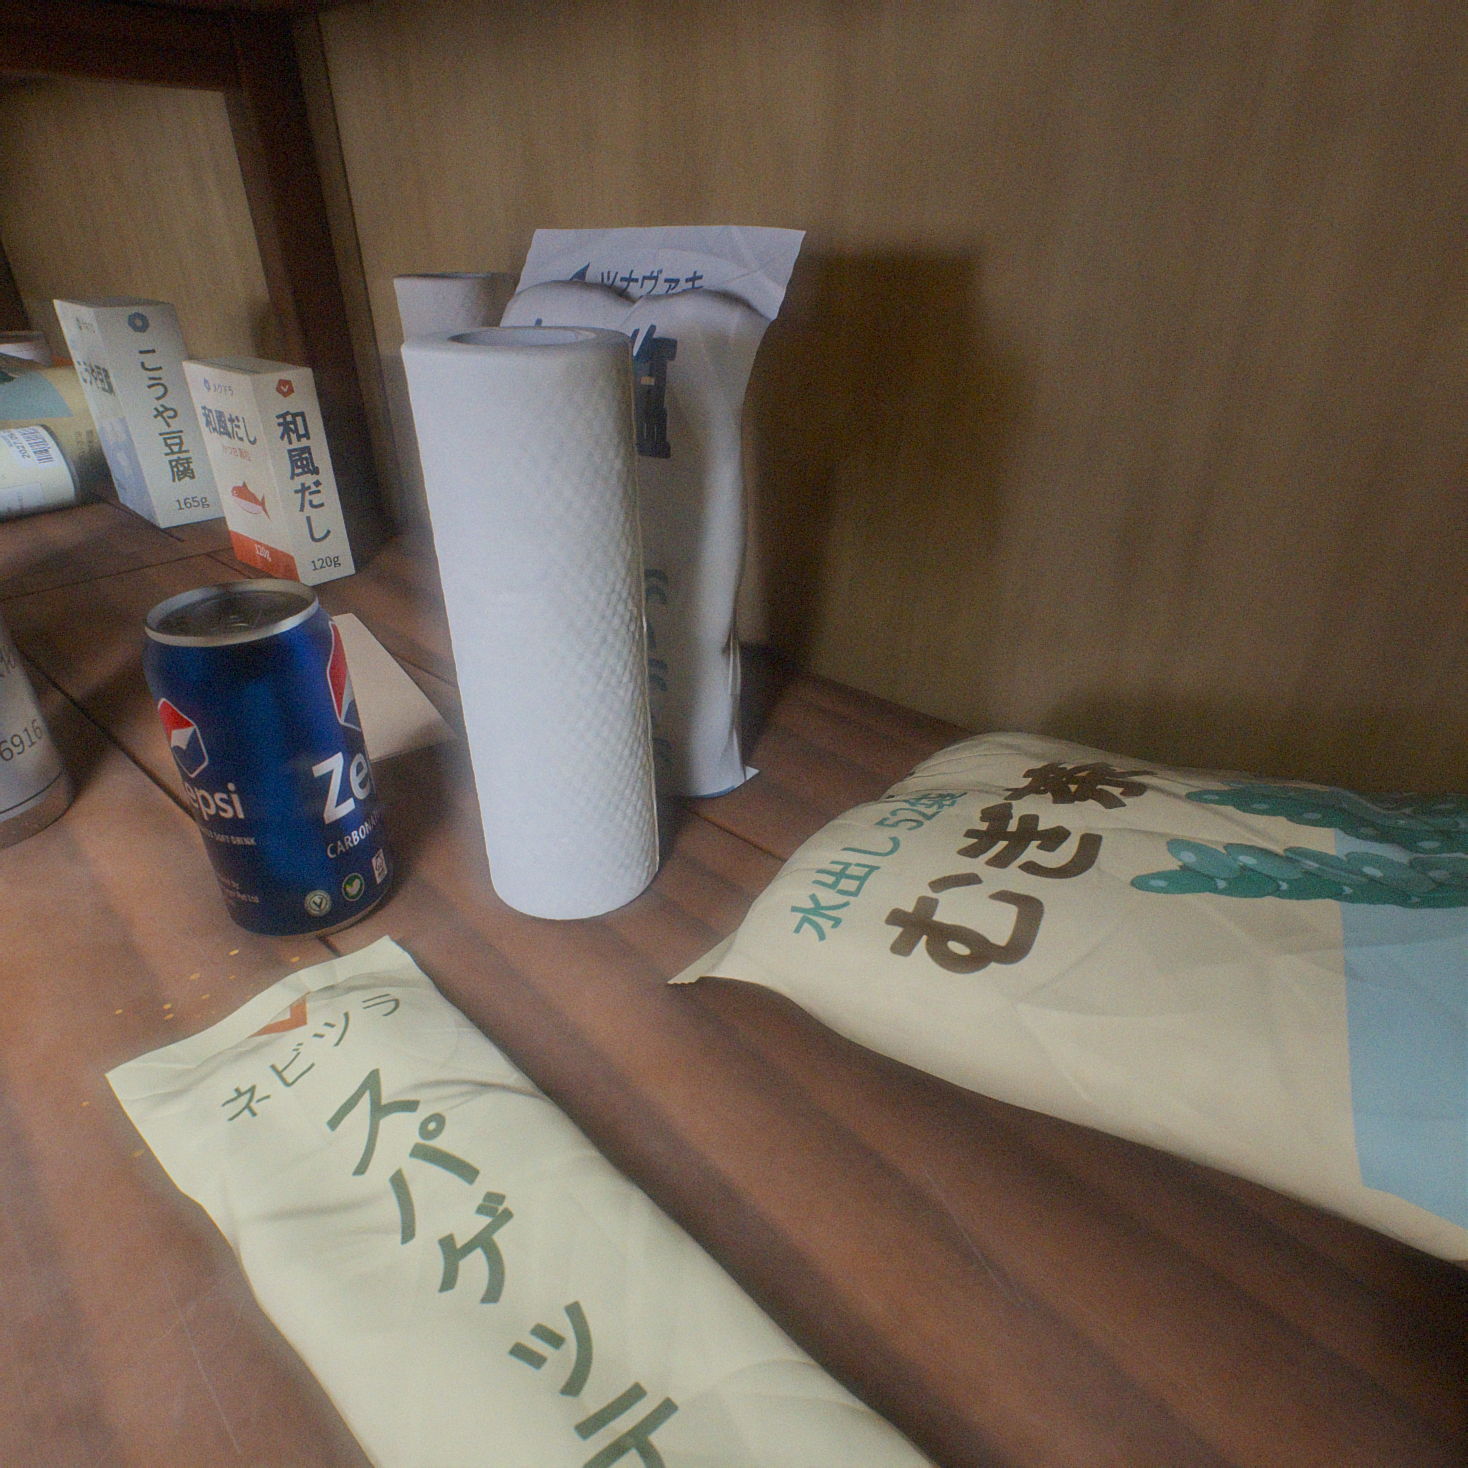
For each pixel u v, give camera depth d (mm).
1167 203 343
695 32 447
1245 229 330
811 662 550
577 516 277
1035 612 440
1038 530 424
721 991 320
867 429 465
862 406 462
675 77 464
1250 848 257
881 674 518
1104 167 352
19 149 1110
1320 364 330
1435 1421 206
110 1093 282
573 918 350
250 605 313
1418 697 348
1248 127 318
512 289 548
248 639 284
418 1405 187
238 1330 223
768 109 436
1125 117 341
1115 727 435
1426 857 241
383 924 350
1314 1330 223
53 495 802
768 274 336
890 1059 294
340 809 323
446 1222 221
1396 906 230
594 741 316
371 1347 197
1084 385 387
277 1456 200
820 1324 224
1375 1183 200
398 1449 186
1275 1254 239
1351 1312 227
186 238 898
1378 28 288
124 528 782
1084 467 399
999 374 409
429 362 256
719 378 339
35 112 1034
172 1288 231
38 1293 230
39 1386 212
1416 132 291
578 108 513
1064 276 376
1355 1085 202
